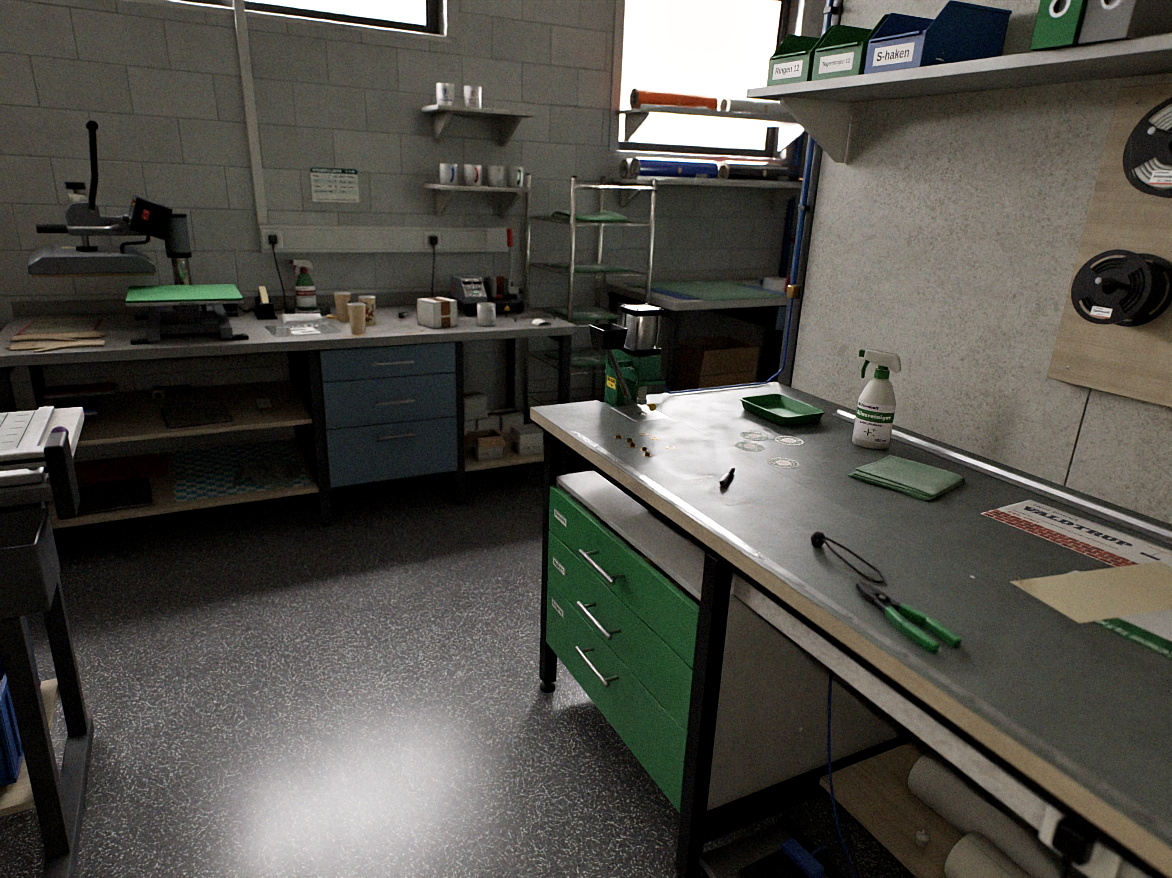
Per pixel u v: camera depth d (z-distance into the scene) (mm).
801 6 4469
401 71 3620
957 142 1821
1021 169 1695
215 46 3275
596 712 2261
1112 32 1246
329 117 3544
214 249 3498
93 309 3346
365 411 3251
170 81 3243
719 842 1842
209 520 3367
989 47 1663
